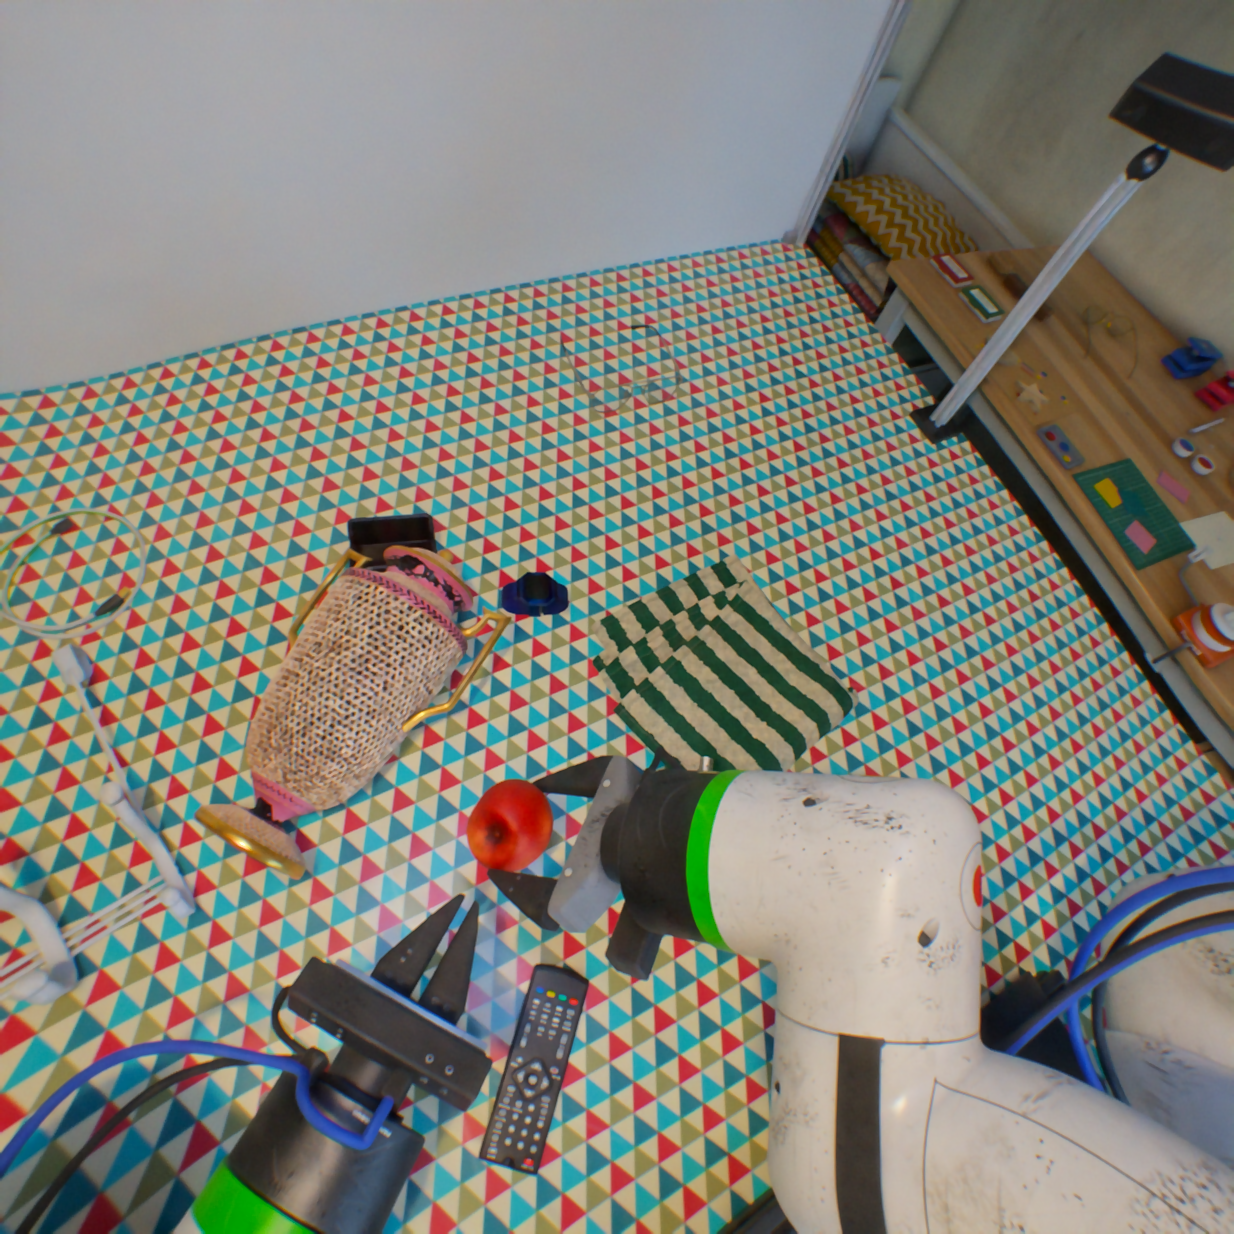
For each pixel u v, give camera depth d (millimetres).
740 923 377
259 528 783
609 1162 573
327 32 656
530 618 795
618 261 1095
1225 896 464
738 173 1052
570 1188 559
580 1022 622
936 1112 298
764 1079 625
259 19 631
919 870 332
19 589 697
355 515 813
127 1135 529
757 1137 601
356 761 601
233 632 724
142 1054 382
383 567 733
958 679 867
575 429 936
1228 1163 441
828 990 332
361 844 655
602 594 827
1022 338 1495
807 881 352
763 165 1059
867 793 365
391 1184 388
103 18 606
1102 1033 399
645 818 426
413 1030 401
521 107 811
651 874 411
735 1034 640
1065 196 1773
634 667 769
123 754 647
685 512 907
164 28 617
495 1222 540
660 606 816
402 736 644
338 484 828
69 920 578
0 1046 543
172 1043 385
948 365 1522
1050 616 943
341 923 622
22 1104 532
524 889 492
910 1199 288
